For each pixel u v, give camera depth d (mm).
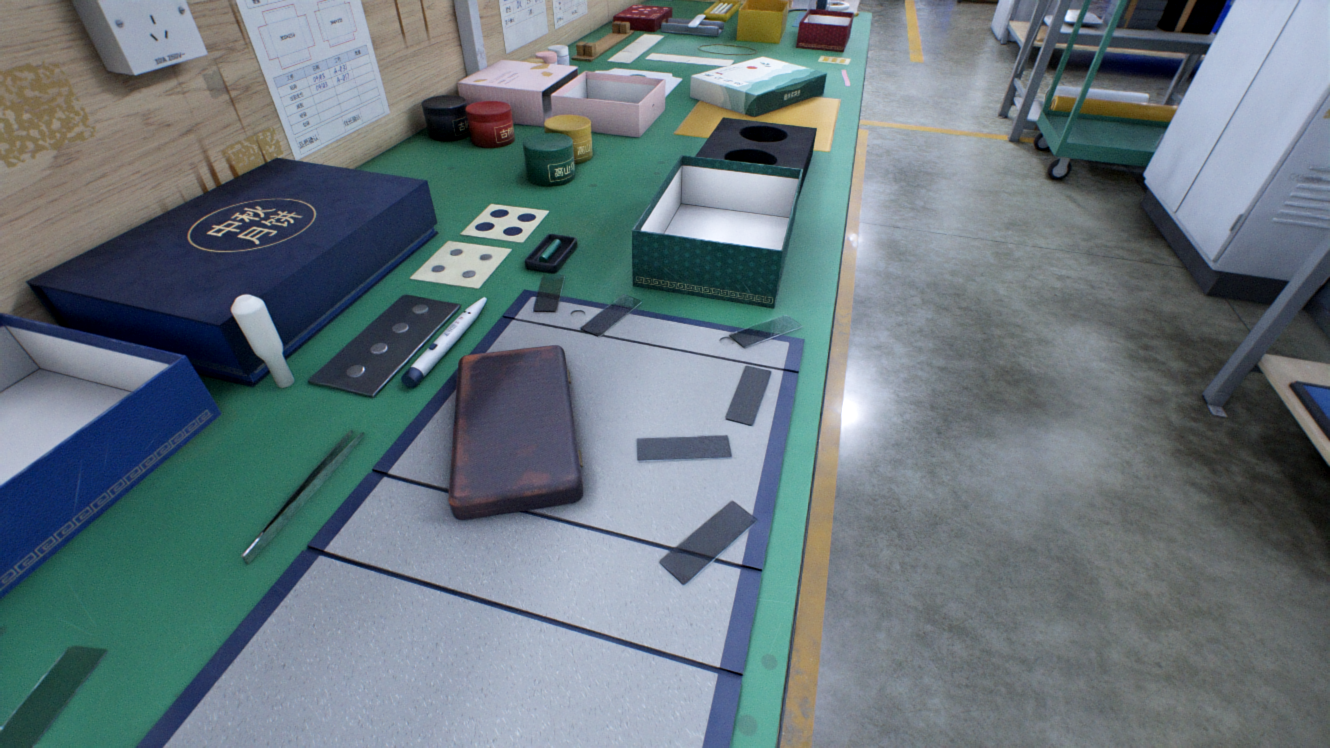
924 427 1678
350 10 867
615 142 1035
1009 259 2390
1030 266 2352
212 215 656
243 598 398
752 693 358
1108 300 2177
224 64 708
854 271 2302
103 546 426
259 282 559
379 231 674
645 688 357
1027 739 1084
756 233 789
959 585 1314
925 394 1781
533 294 672
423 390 555
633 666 367
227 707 345
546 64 1180
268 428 515
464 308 655
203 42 680
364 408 536
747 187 813
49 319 589
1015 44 5211
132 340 570
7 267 550
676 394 552
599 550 427
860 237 2510
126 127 622
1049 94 3153
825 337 624
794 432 521
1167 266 2368
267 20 747
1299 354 1953
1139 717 1113
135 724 340
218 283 556
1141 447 1631
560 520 449
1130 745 1078
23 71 534
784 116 1151
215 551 425
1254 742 1083
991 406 1746
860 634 1228
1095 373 1865
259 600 398
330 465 476
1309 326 2073
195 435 507
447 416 526
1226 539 1411
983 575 1333
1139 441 1648
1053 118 3190
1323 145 1851
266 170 748
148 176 651
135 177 639
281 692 352
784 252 657
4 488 385
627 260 736
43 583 404
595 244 765
